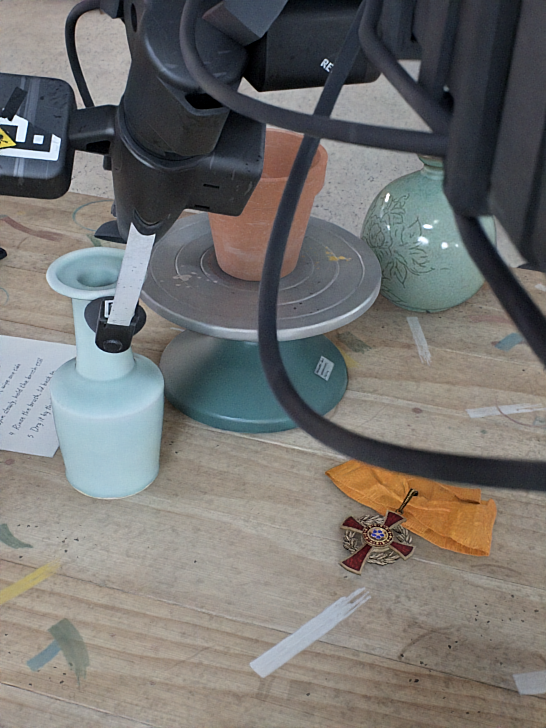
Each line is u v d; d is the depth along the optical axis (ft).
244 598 2.180
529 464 0.489
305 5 1.276
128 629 2.097
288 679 2.011
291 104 11.599
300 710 1.953
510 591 2.229
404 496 2.433
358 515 2.408
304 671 2.029
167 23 1.302
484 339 3.068
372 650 2.079
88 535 2.316
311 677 2.018
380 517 2.387
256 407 2.635
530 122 0.548
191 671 2.017
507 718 1.958
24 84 1.559
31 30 13.447
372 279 2.600
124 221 1.673
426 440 2.654
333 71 0.976
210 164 1.518
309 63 1.311
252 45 1.329
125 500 2.417
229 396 2.651
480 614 2.171
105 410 2.254
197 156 1.509
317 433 0.668
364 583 2.231
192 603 2.162
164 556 2.272
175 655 2.048
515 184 0.574
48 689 1.968
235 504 2.422
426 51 0.790
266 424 2.623
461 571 2.273
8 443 2.562
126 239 1.765
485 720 1.952
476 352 3.008
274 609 2.158
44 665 2.014
